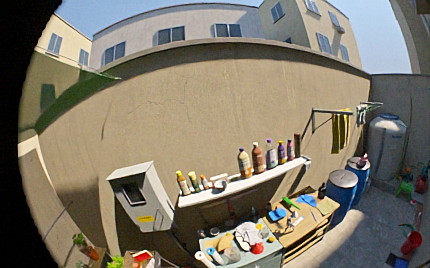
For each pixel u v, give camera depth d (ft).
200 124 2.864
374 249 2.130
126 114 2.114
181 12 9.878
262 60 3.111
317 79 4.005
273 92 3.416
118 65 1.739
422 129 3.106
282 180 4.188
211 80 2.756
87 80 0.899
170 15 9.470
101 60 7.120
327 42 16.141
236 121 3.181
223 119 3.049
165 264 3.055
